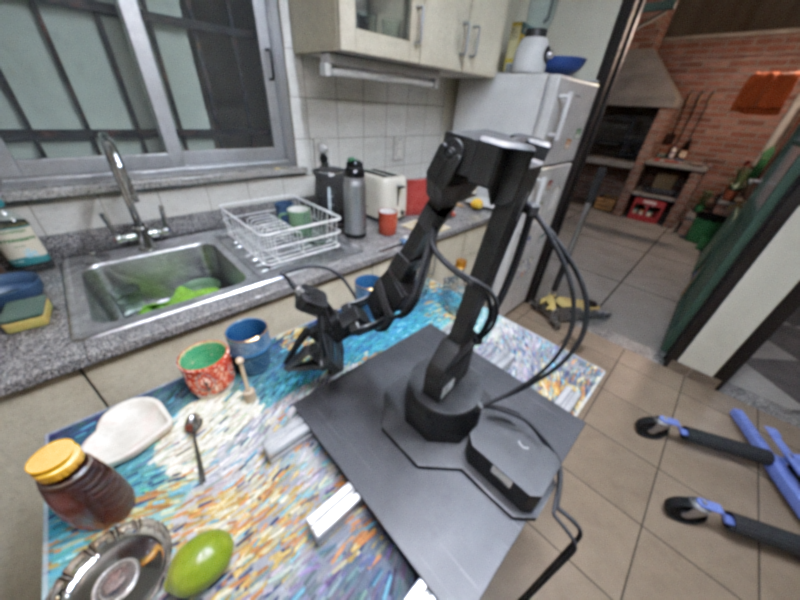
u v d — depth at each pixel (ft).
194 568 1.120
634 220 15.689
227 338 1.910
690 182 13.790
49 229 3.013
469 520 1.345
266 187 4.277
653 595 3.411
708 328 5.826
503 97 5.210
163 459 1.606
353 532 1.382
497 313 1.212
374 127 5.080
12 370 1.891
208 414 1.841
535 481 1.330
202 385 1.824
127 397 2.374
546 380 2.229
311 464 1.626
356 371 2.039
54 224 3.022
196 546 1.165
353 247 3.718
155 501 1.443
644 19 13.767
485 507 1.392
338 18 3.093
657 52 14.530
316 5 3.240
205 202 3.839
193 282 3.619
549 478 1.344
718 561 3.710
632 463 4.685
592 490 4.314
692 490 4.402
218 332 2.667
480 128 5.679
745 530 3.689
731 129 13.791
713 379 6.021
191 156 3.674
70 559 1.254
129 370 2.302
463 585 1.163
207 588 1.203
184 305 2.527
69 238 3.083
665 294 9.255
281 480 1.550
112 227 3.080
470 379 1.683
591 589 3.420
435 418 1.518
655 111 15.211
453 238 4.700
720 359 5.857
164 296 3.508
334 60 3.460
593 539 3.820
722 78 13.487
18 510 2.192
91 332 2.202
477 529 1.318
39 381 1.911
